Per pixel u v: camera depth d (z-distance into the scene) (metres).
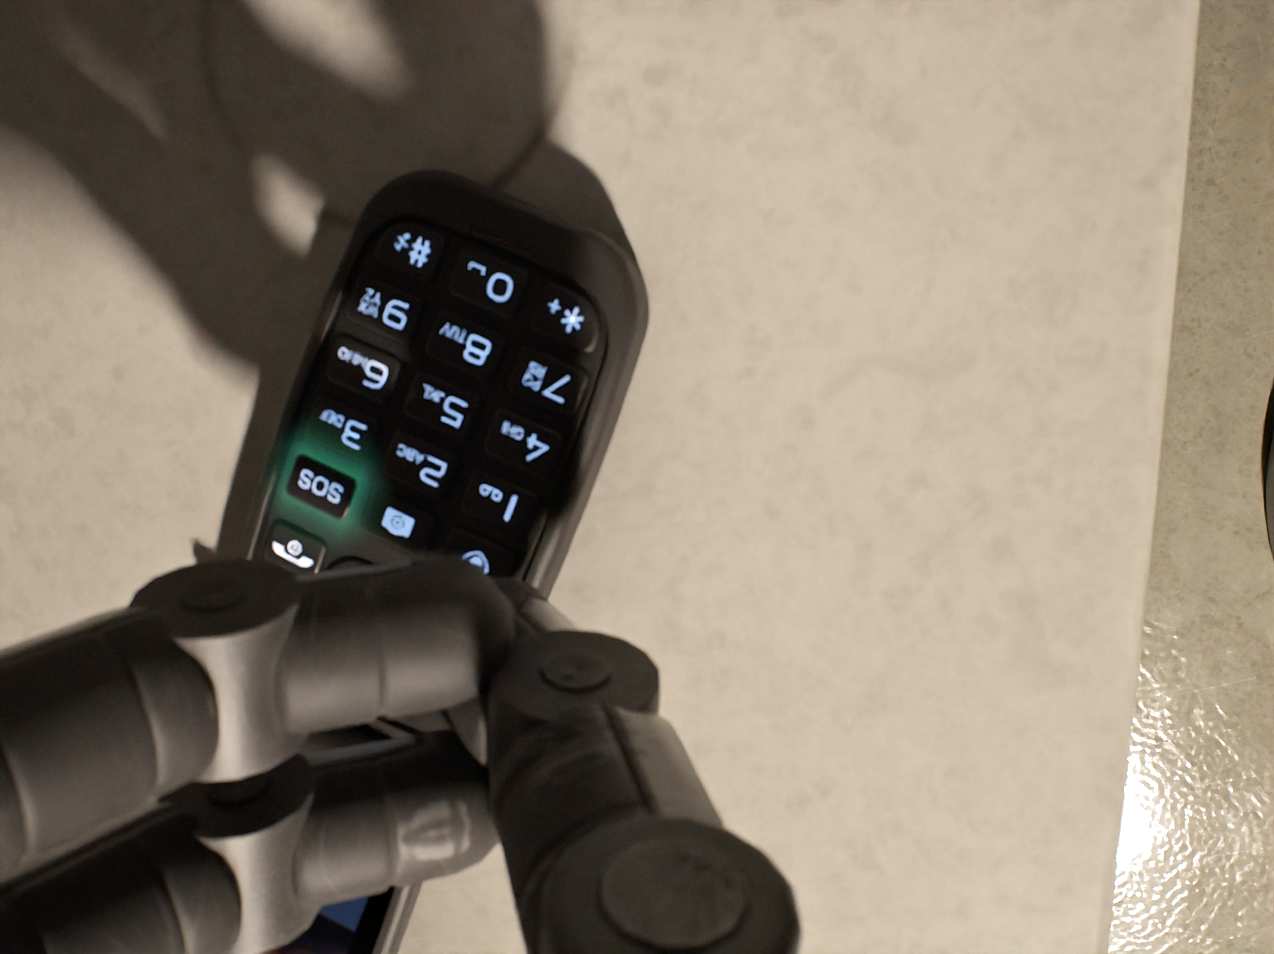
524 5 0.148
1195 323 0.957
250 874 0.107
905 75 0.139
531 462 0.146
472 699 0.117
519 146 0.151
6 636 0.181
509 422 0.146
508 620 0.113
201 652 0.097
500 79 0.150
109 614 0.099
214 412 0.167
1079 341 0.139
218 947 0.105
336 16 0.154
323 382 0.152
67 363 0.171
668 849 0.087
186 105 0.161
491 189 0.143
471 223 0.143
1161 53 0.133
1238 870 1.013
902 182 0.141
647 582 0.156
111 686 0.091
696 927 0.079
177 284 0.165
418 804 0.115
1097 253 0.137
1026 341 0.141
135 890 0.099
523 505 0.147
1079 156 0.136
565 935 0.079
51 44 0.164
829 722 0.153
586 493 0.150
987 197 0.139
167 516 0.171
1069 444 0.141
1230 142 0.931
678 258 0.149
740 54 0.143
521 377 0.145
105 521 0.173
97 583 0.175
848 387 0.146
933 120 0.139
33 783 0.085
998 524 0.145
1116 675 0.144
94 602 0.176
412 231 0.145
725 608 0.154
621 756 0.100
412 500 0.151
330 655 0.103
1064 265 0.138
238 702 0.100
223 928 0.104
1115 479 0.141
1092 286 0.138
